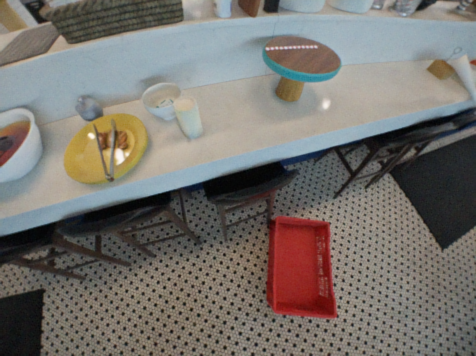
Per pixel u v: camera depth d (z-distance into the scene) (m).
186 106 0.425
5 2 1.839
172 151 0.488
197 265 1.138
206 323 0.978
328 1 0.549
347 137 0.628
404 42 0.690
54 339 0.882
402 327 0.934
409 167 1.533
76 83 0.474
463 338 0.877
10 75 0.380
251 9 0.438
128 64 0.483
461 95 0.683
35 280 1.039
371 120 0.564
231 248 1.194
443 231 1.227
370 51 0.698
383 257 1.154
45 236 0.589
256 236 1.235
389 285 1.063
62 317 0.947
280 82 0.571
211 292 1.061
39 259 0.718
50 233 0.619
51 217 0.474
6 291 0.987
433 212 1.309
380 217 1.301
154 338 0.929
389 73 0.728
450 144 1.700
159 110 0.467
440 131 0.688
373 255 1.163
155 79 0.555
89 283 1.058
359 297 1.036
